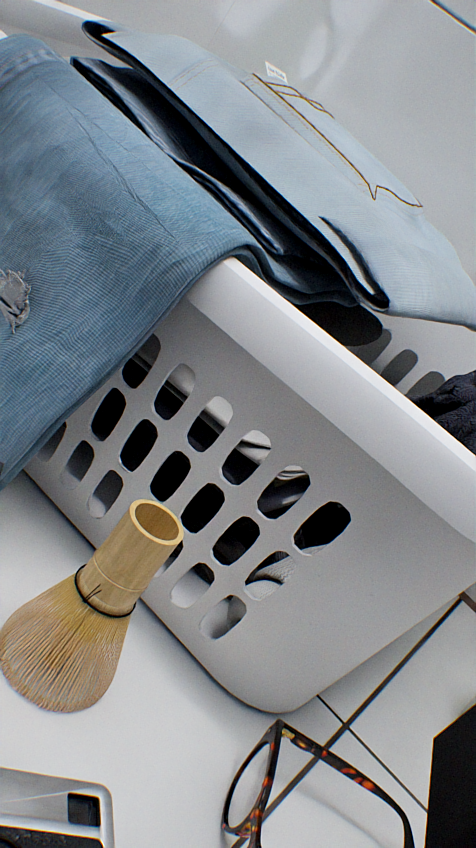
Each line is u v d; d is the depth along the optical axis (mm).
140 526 435
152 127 570
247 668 535
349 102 805
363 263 512
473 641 769
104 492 623
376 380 438
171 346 508
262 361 455
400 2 773
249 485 502
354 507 470
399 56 779
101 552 450
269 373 478
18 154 484
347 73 802
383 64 787
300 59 821
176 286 454
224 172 603
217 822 475
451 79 762
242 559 517
